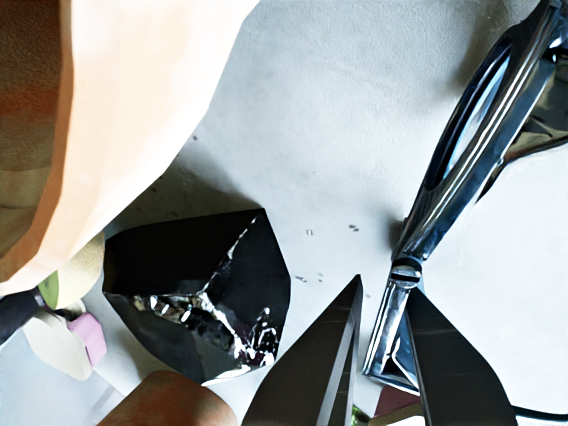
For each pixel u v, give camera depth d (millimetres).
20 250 58
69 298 249
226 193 214
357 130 170
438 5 134
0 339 273
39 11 133
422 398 141
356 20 147
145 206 243
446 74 145
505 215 165
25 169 91
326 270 217
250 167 200
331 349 136
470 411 104
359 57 153
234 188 210
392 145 167
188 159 211
